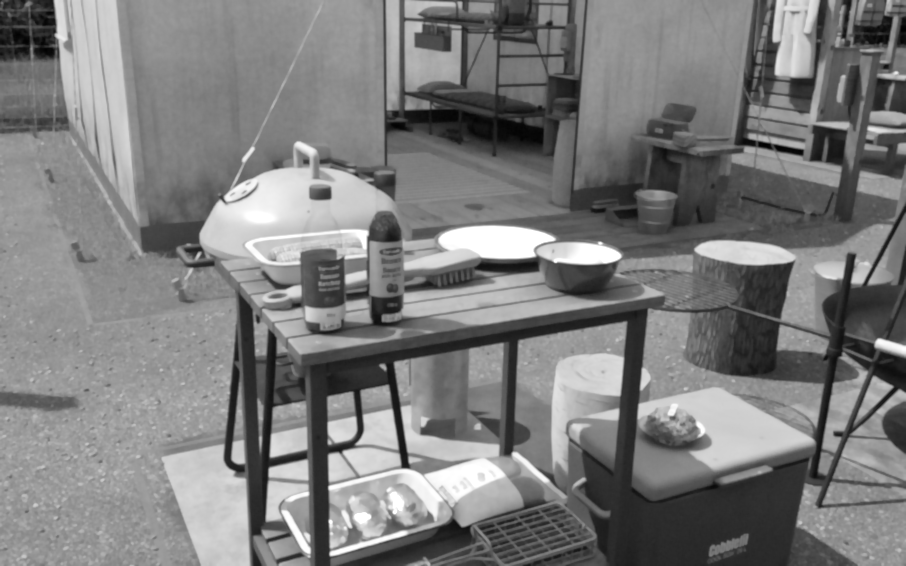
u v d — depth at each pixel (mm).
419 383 2478
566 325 1367
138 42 3869
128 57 3869
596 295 1405
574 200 5230
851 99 5027
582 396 2149
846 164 5125
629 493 1545
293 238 1517
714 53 5393
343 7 4246
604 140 5194
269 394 1934
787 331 3439
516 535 1604
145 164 4034
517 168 6551
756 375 3022
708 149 4728
